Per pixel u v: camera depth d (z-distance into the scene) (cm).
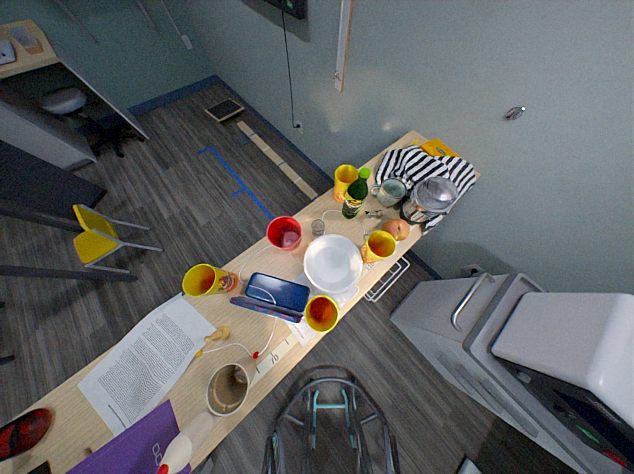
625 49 34.9
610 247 54.0
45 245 145.5
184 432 28.4
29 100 158.2
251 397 39.9
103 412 38.4
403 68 65.9
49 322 123.6
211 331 44.9
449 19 49.8
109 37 161.9
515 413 54.9
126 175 175.6
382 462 99.6
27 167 121.8
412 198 48.1
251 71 155.2
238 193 169.8
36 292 131.1
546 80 44.0
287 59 103.6
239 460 98.7
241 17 119.0
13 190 118.2
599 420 37.4
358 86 84.8
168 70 201.3
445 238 104.1
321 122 124.7
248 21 116.1
